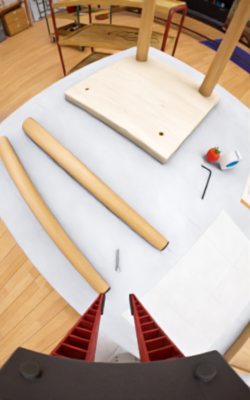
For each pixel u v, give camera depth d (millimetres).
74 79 428
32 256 296
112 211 318
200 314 286
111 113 362
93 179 315
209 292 300
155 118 366
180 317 284
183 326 278
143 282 300
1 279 899
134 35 945
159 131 356
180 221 335
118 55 479
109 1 507
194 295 297
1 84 1389
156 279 303
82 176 315
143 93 387
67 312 893
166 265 311
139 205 338
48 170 344
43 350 787
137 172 356
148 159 366
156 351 64
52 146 324
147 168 360
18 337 790
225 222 340
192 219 338
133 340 266
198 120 376
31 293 902
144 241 320
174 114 374
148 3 230
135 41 906
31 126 332
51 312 882
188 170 366
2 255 945
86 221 323
